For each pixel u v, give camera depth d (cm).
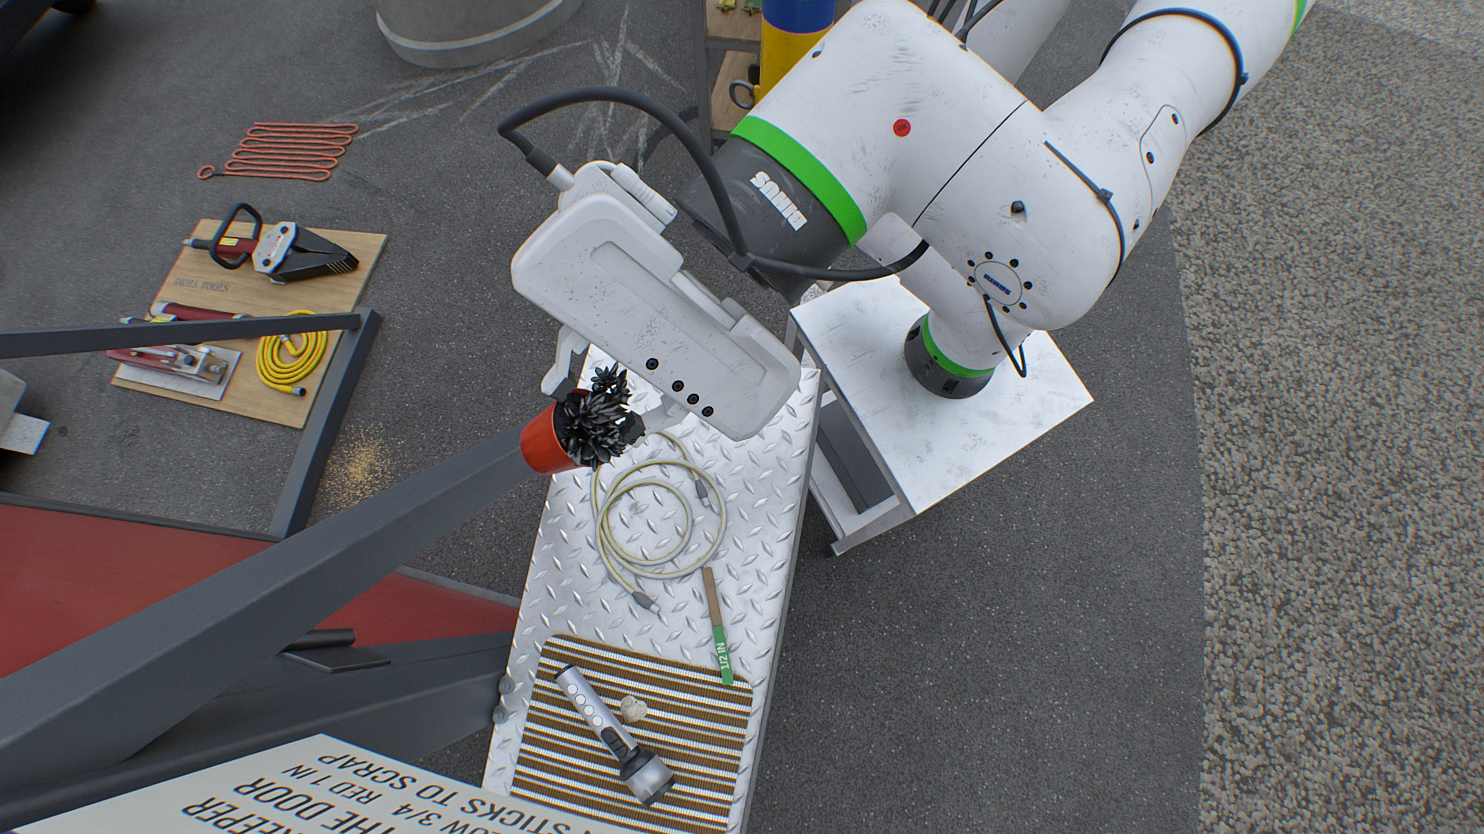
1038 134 25.3
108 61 227.1
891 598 148.6
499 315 174.3
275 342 170.0
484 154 196.4
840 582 150.0
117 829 17.2
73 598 40.8
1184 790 130.5
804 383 76.8
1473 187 205.1
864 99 26.2
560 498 71.9
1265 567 149.6
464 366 168.8
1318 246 189.5
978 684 141.2
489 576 149.5
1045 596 148.2
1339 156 206.9
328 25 227.5
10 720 17.0
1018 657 143.2
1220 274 183.2
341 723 35.3
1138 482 158.3
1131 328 174.9
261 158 199.2
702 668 65.3
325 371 166.8
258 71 218.4
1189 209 192.6
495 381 167.2
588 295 29.7
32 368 169.6
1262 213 193.7
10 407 148.1
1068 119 27.5
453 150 197.6
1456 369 172.7
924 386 83.8
